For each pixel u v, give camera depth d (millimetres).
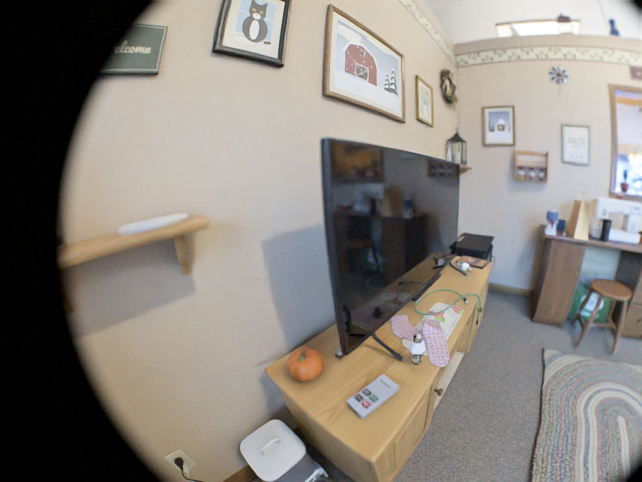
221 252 475
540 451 561
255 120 492
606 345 1067
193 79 319
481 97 1721
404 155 673
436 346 661
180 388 352
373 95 864
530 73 1408
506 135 1692
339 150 448
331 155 432
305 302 739
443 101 1559
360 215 538
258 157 526
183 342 381
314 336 787
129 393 224
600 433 521
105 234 219
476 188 1983
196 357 407
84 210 174
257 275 574
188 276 401
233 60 383
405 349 667
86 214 179
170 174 338
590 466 399
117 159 223
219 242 468
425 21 1165
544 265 1491
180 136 337
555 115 1409
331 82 665
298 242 690
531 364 1104
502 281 2030
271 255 609
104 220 217
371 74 825
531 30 1907
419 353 574
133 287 280
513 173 1756
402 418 421
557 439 591
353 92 764
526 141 1617
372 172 553
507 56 1461
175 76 279
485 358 1226
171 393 326
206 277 443
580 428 596
